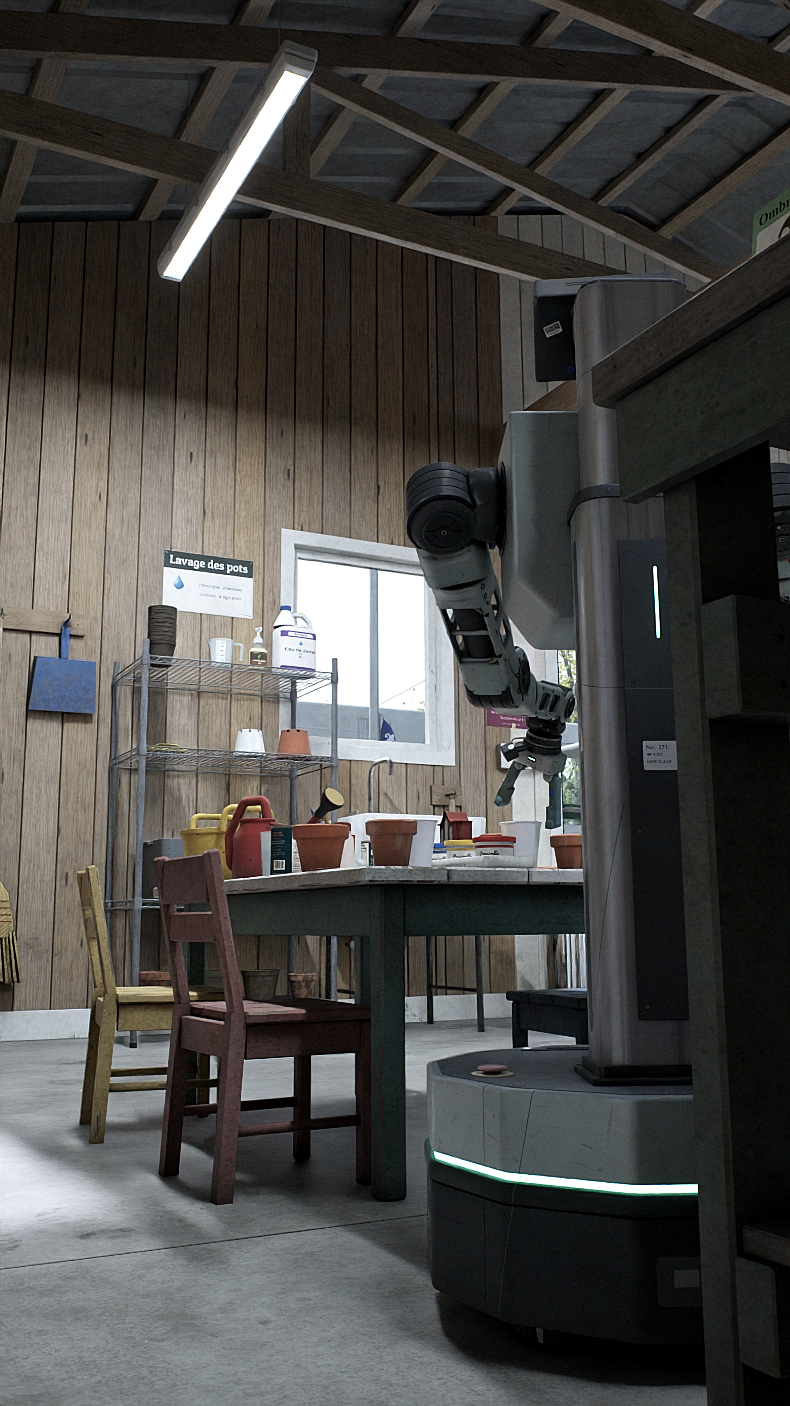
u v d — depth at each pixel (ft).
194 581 16.657
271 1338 4.082
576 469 4.889
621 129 18.724
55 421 16.140
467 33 15.014
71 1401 3.539
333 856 7.345
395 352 18.871
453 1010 17.348
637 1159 3.752
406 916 6.418
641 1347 3.965
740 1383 2.671
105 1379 3.713
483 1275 3.989
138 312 16.969
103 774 15.629
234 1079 6.186
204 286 17.522
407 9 14.119
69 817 15.334
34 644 15.504
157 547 16.503
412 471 18.635
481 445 19.330
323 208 13.515
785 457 22.538
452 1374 3.743
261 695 16.763
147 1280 4.756
